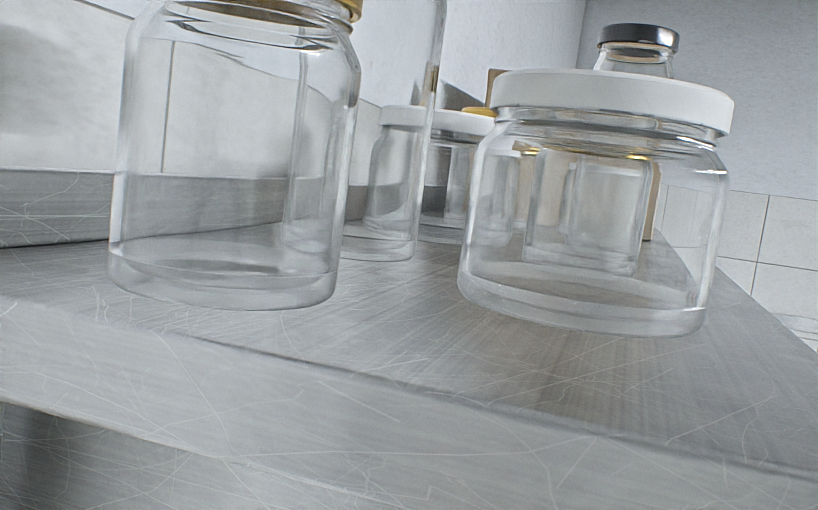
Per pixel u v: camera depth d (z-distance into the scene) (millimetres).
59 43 287
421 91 757
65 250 276
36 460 281
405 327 220
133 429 184
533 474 155
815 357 256
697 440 150
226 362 175
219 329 189
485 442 157
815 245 2057
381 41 625
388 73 654
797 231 2067
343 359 176
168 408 181
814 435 164
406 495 164
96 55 307
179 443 181
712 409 174
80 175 292
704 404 177
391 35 646
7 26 263
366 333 206
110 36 313
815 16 2017
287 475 173
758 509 142
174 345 179
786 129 2058
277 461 173
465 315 250
